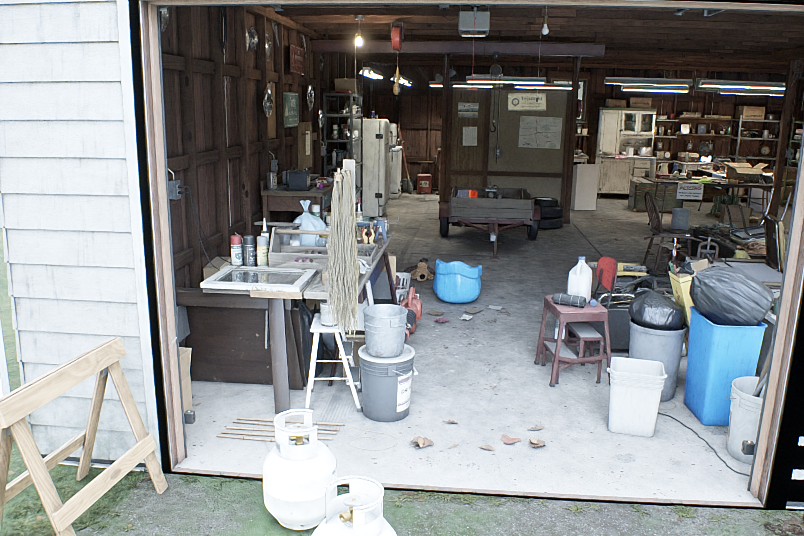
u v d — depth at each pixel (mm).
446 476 3208
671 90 12326
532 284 6735
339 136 9427
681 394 4163
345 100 11172
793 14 5866
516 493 3065
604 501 3006
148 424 3129
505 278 6954
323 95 9033
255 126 6491
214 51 5240
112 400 3143
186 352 3672
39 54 2785
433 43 8453
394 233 9297
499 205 8299
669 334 3922
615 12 6575
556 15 6626
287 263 4080
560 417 3839
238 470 3224
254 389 4154
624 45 9466
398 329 3669
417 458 3370
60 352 3101
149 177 2866
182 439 3286
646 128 13378
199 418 3752
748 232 6768
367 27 8000
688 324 4010
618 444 3531
